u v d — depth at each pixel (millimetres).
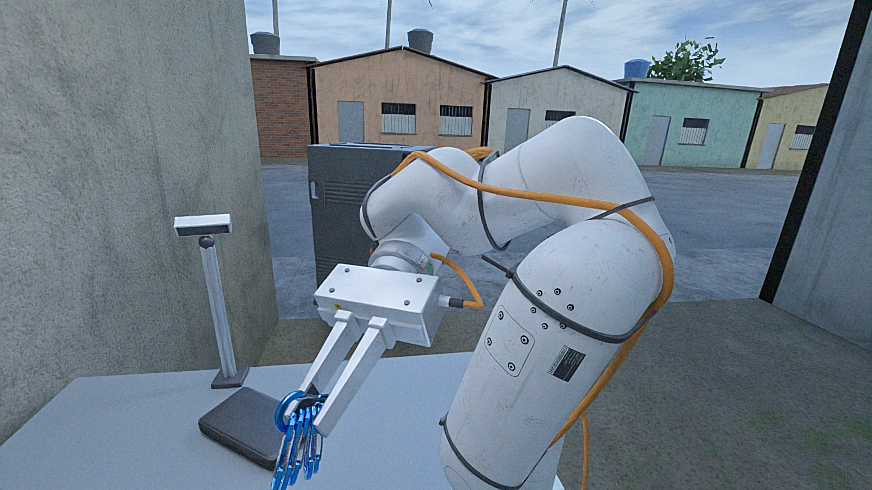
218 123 1630
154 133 1148
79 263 843
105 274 928
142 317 1076
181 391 744
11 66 676
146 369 1088
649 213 276
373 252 455
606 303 204
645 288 222
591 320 206
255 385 771
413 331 356
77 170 840
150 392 736
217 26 1619
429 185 357
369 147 2135
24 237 705
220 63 1652
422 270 409
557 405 233
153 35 1140
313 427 298
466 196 355
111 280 949
